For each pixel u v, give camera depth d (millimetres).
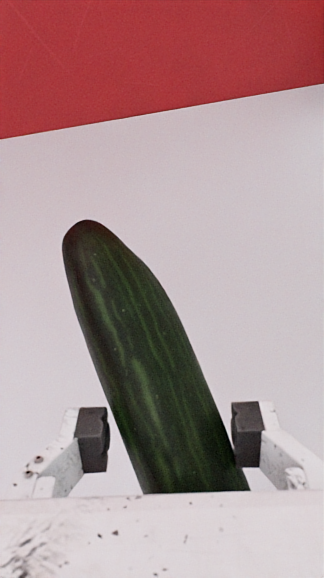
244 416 171
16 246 631
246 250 621
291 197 661
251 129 724
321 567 114
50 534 125
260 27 664
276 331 566
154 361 174
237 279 601
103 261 188
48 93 677
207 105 750
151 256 619
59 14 590
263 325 570
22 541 124
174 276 604
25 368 550
